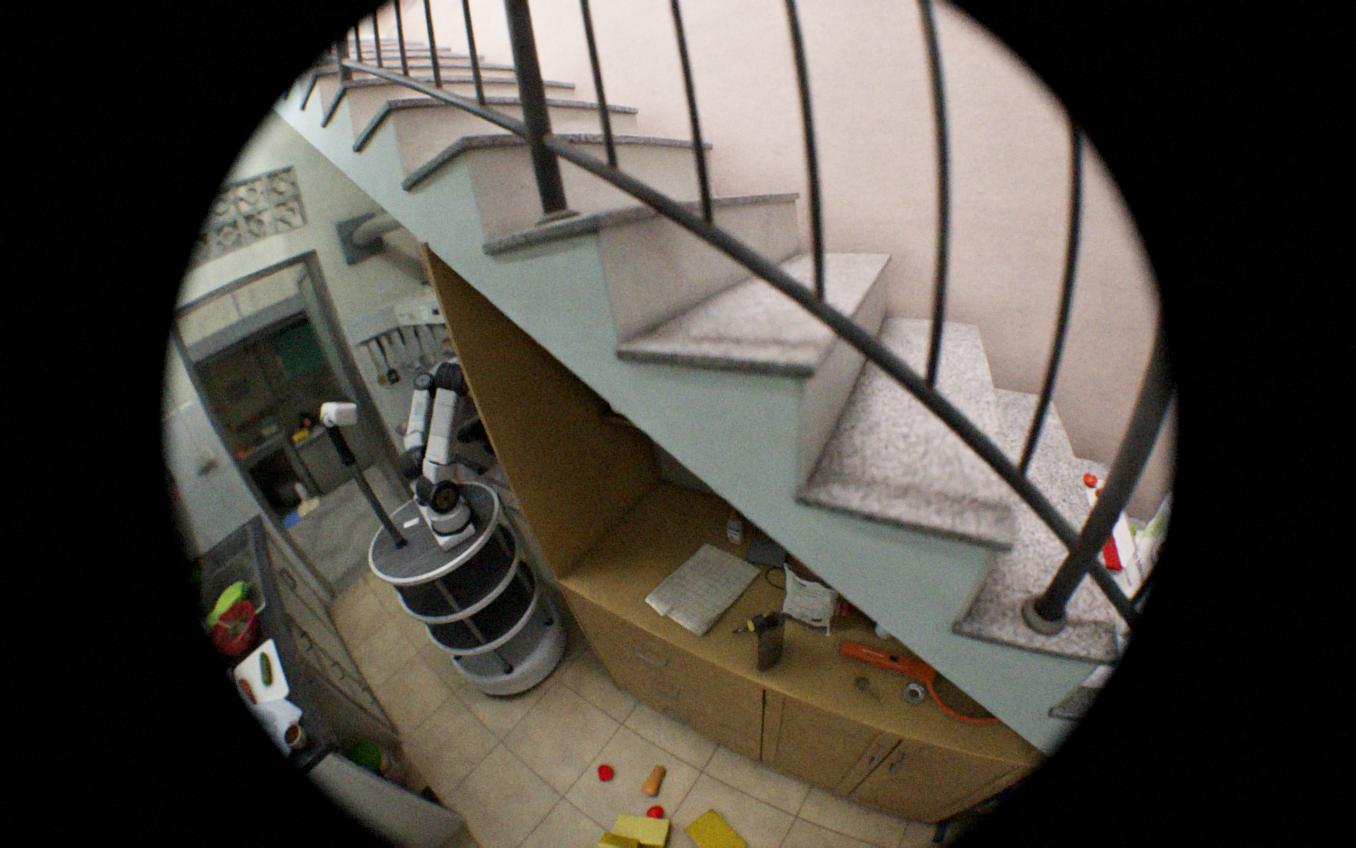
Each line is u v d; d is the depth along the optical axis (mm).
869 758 779
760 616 961
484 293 688
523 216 655
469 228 623
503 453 980
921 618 496
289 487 3294
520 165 622
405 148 637
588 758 1347
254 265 1562
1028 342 886
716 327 561
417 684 1673
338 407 1047
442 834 981
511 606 1589
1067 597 369
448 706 1569
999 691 467
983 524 390
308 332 3338
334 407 1044
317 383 3722
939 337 362
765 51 875
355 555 2616
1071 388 854
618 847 913
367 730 1238
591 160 473
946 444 529
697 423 556
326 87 722
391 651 1854
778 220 961
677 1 311
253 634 963
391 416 2496
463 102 528
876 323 926
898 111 795
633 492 1469
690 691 1120
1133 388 725
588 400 1203
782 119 969
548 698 1607
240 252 1468
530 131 485
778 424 482
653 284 593
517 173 621
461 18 1263
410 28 1426
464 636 1462
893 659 778
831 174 985
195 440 1401
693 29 925
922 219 911
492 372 916
